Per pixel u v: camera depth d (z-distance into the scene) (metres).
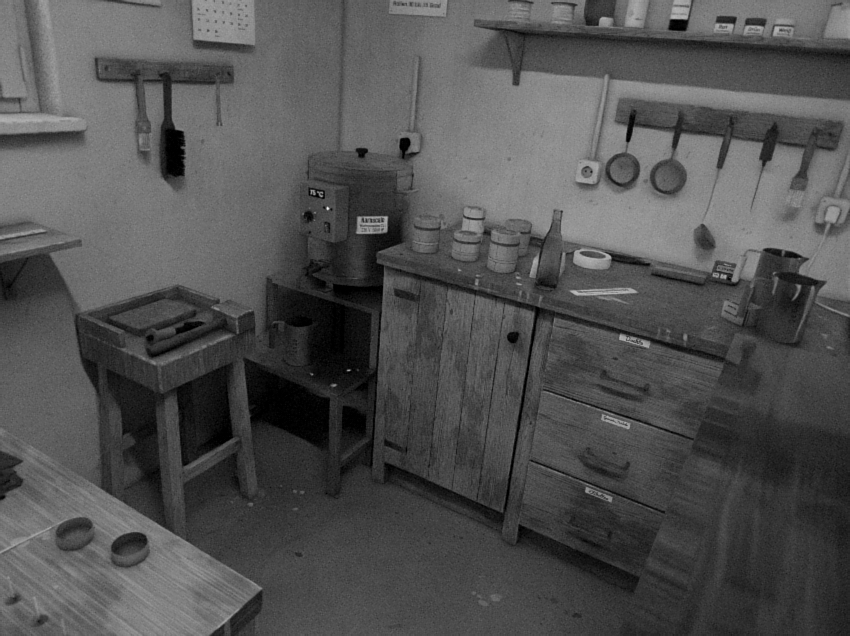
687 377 1.518
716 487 0.806
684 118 1.863
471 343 1.810
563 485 1.790
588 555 1.874
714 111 1.818
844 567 0.689
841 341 1.509
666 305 1.643
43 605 0.632
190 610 0.641
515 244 1.754
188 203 1.982
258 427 2.458
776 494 0.803
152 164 1.835
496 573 1.857
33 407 1.715
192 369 1.687
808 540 0.726
